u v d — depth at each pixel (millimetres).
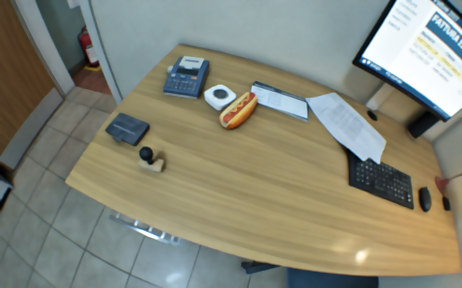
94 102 1396
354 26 462
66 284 679
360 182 452
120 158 402
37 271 654
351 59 563
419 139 658
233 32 623
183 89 512
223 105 506
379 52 392
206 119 501
